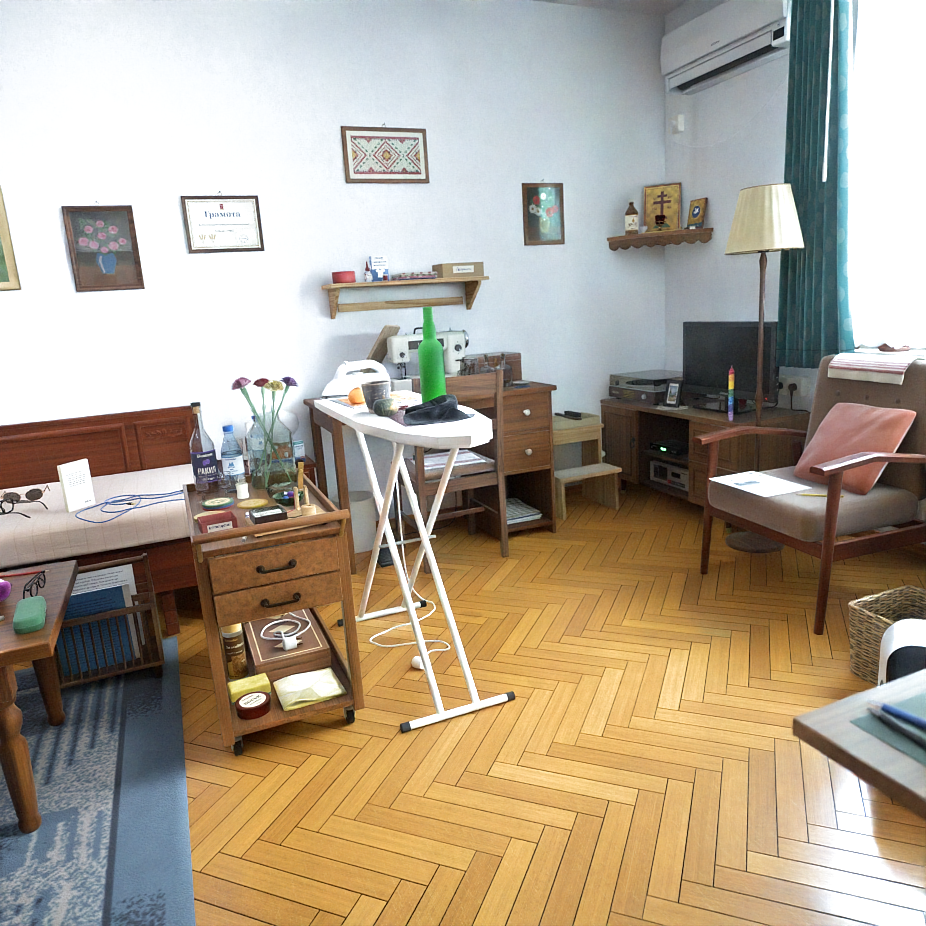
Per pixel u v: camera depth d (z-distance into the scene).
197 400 3.293
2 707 1.585
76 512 2.525
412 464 3.243
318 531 1.842
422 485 3.044
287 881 1.483
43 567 2.061
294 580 1.826
